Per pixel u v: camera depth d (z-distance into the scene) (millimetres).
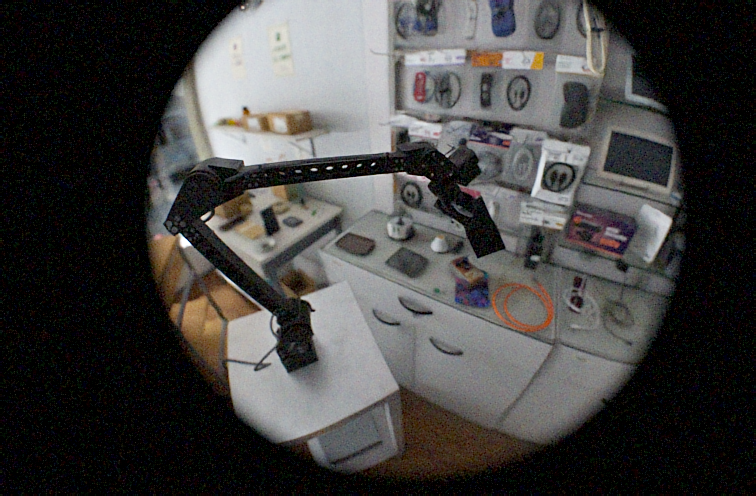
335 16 999
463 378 1019
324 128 1345
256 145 1763
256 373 575
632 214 794
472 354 900
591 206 779
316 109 1308
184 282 1918
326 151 1421
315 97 1272
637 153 647
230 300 1913
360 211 1523
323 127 1345
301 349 572
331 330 711
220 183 334
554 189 742
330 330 711
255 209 1527
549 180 738
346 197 1525
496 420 1085
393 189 1244
